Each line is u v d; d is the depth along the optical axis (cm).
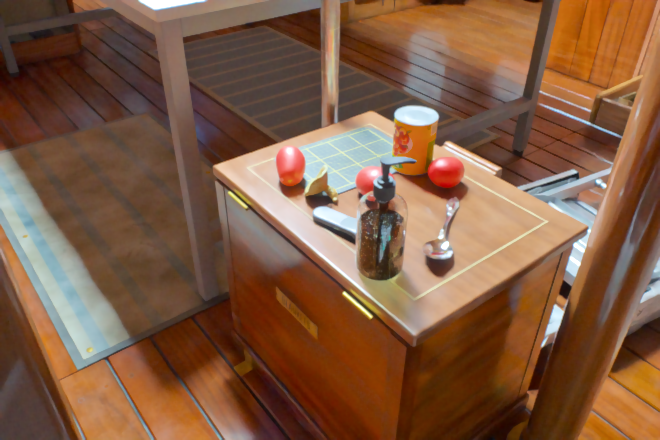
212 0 106.5
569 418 98.5
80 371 128.0
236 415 119.2
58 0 285.4
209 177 193.4
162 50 107.4
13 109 235.5
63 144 211.1
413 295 79.9
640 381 127.0
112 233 168.1
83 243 164.2
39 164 199.5
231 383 125.7
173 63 108.6
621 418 119.3
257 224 100.5
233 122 227.4
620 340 88.0
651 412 120.5
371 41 305.1
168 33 105.3
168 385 125.2
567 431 100.6
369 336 82.8
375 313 79.2
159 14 101.6
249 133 220.0
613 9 241.4
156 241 165.2
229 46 296.3
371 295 79.8
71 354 131.4
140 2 104.9
